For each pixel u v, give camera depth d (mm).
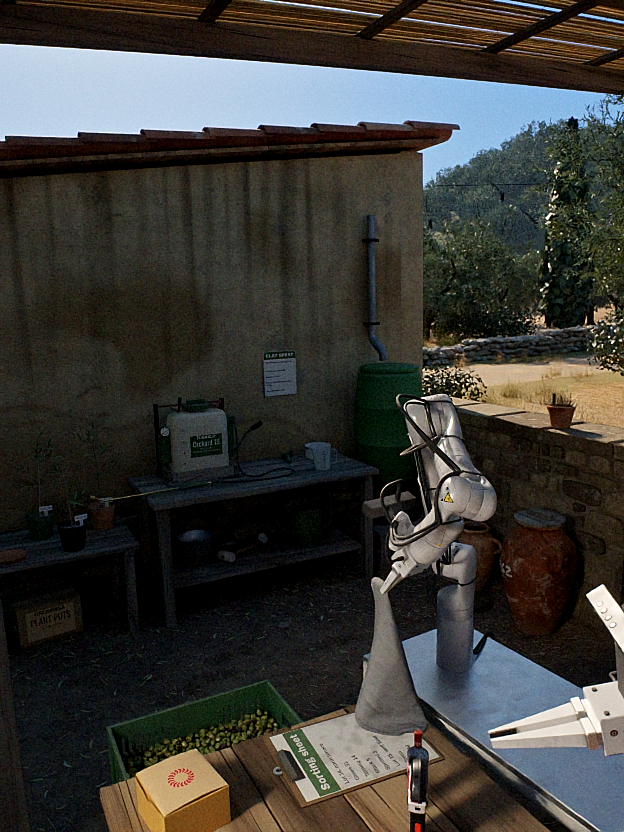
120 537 3656
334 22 2050
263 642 3500
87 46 1776
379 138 4462
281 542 4346
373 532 4439
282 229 4318
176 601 4010
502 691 1566
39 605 3498
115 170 3789
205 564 4004
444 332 26169
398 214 4704
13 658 3383
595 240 7901
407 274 4813
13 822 1879
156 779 1178
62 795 2406
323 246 4471
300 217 4364
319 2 1892
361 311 4683
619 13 2126
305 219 4382
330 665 3258
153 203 3918
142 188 3875
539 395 11238
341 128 4175
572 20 2171
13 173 3653
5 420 3717
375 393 4365
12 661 3354
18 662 3344
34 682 3157
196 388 4210
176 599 4038
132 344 3982
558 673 3124
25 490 3820
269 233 4281
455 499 1151
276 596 4052
